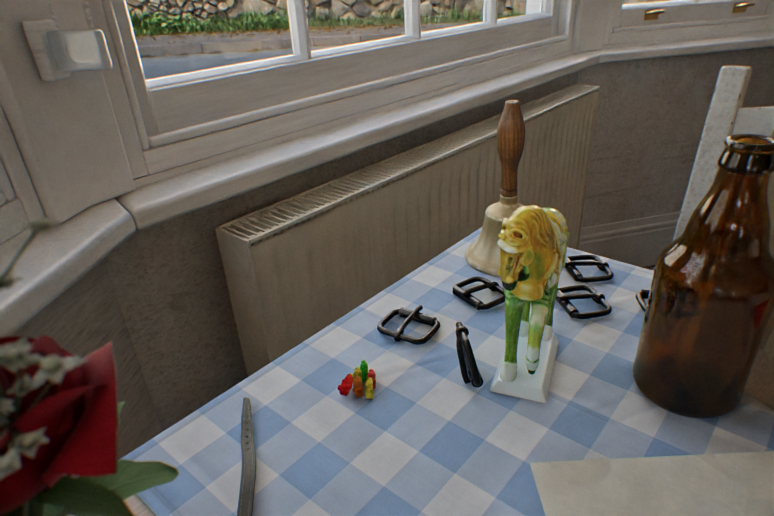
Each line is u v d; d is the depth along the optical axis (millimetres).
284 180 868
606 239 1920
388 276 968
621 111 1724
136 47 684
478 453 336
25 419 84
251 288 737
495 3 1268
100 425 93
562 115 1337
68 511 125
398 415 368
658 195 1920
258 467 333
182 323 795
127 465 138
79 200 611
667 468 319
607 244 1932
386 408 374
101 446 92
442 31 1156
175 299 775
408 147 1091
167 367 796
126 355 728
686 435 342
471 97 1094
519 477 319
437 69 1095
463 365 387
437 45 1135
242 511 299
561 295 477
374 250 914
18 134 540
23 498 92
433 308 483
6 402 80
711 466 319
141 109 702
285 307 787
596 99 1480
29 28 522
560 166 1425
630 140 1783
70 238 556
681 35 1660
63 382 97
